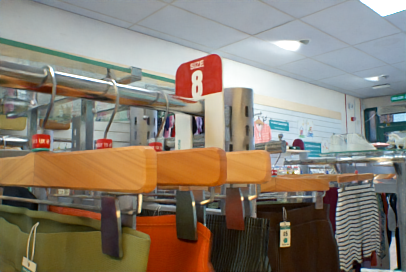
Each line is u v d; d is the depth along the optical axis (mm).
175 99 477
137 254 236
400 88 6858
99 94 397
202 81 519
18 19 3186
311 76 5938
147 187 237
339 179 1726
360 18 3714
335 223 1820
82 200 897
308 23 3829
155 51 4167
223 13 3571
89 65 3571
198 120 3804
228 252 355
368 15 3645
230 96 566
